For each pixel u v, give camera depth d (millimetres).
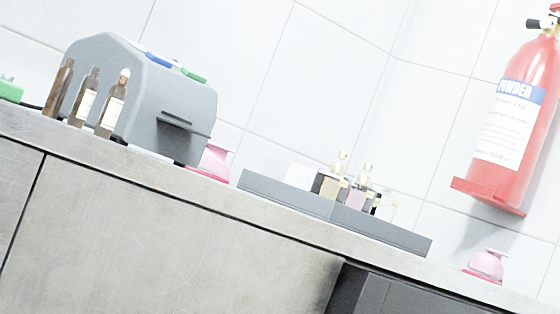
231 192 1395
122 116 1501
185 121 1544
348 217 1706
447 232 2334
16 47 1900
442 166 2384
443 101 2426
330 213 1676
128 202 1349
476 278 1771
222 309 1485
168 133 1531
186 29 2126
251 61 2248
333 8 2363
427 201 2383
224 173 1792
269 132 2320
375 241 1591
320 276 1595
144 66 1503
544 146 2254
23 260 1269
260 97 2283
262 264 1516
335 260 1608
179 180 1337
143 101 1495
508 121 2175
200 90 1566
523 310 1880
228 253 1471
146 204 1367
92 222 1320
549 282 2168
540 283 2179
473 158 2211
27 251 1270
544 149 2252
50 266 1294
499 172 2166
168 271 1412
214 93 1584
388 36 2490
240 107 2254
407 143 2452
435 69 2460
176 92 1533
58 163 1273
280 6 2266
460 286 1747
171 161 2170
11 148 1229
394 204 1829
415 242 1839
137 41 2060
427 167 2406
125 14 2030
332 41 2381
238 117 2257
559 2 2228
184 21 2119
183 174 1339
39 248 1279
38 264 1283
